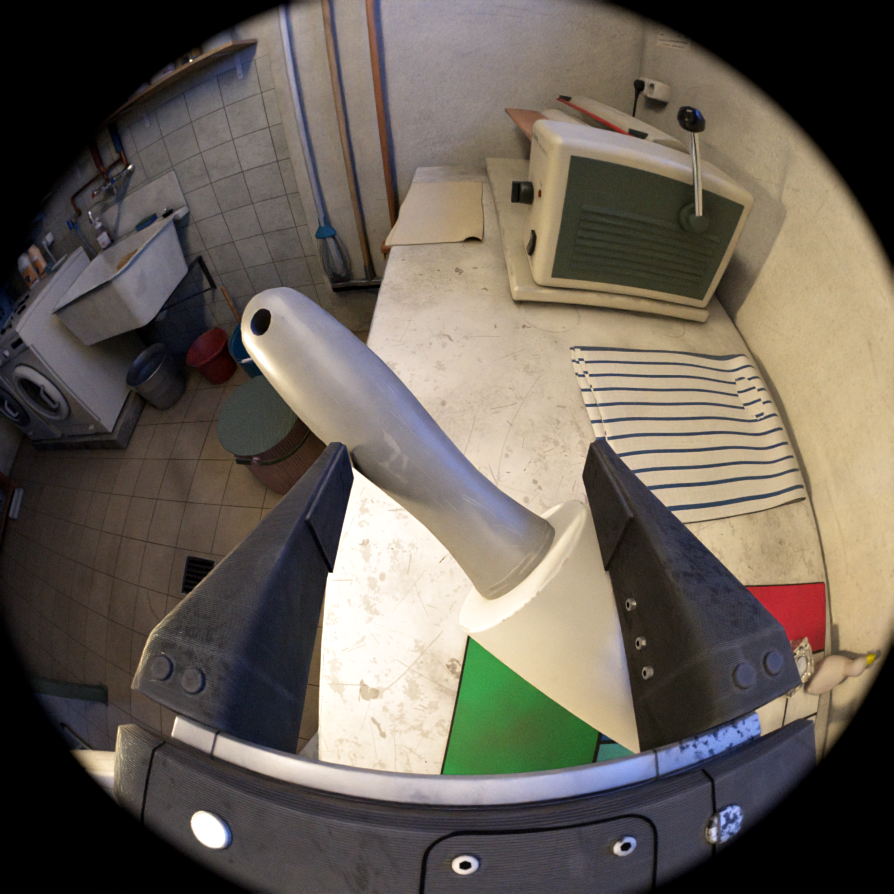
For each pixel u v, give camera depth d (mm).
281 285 1411
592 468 93
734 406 459
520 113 667
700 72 327
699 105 409
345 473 97
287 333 98
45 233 709
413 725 292
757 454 417
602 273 482
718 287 604
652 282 481
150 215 923
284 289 103
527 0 385
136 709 818
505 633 84
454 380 488
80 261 889
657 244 419
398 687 312
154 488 1302
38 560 1072
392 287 595
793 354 414
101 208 792
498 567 95
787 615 303
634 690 58
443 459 99
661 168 313
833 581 304
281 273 1354
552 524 109
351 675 317
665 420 447
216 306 1465
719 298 609
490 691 306
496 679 312
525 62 612
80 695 658
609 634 81
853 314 253
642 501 72
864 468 266
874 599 206
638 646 58
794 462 396
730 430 438
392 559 377
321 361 98
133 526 1211
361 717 295
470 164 975
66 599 999
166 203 911
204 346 1522
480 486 100
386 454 99
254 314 101
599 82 631
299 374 99
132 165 688
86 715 724
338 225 1181
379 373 100
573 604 81
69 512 1231
